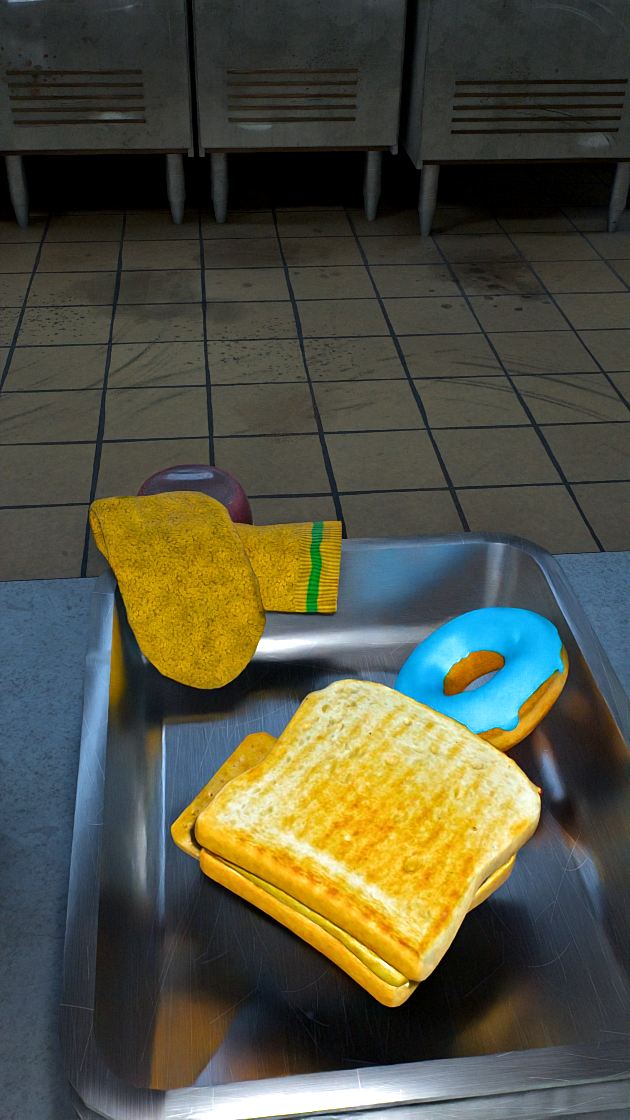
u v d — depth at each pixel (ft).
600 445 4.943
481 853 1.380
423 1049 1.425
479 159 6.695
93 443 4.881
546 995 1.491
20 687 2.326
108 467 4.716
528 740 1.880
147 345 5.716
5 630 2.478
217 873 1.442
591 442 4.963
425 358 5.645
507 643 1.798
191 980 1.500
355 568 2.005
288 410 5.163
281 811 1.404
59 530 4.322
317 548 1.953
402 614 2.069
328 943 1.367
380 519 4.424
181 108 6.627
